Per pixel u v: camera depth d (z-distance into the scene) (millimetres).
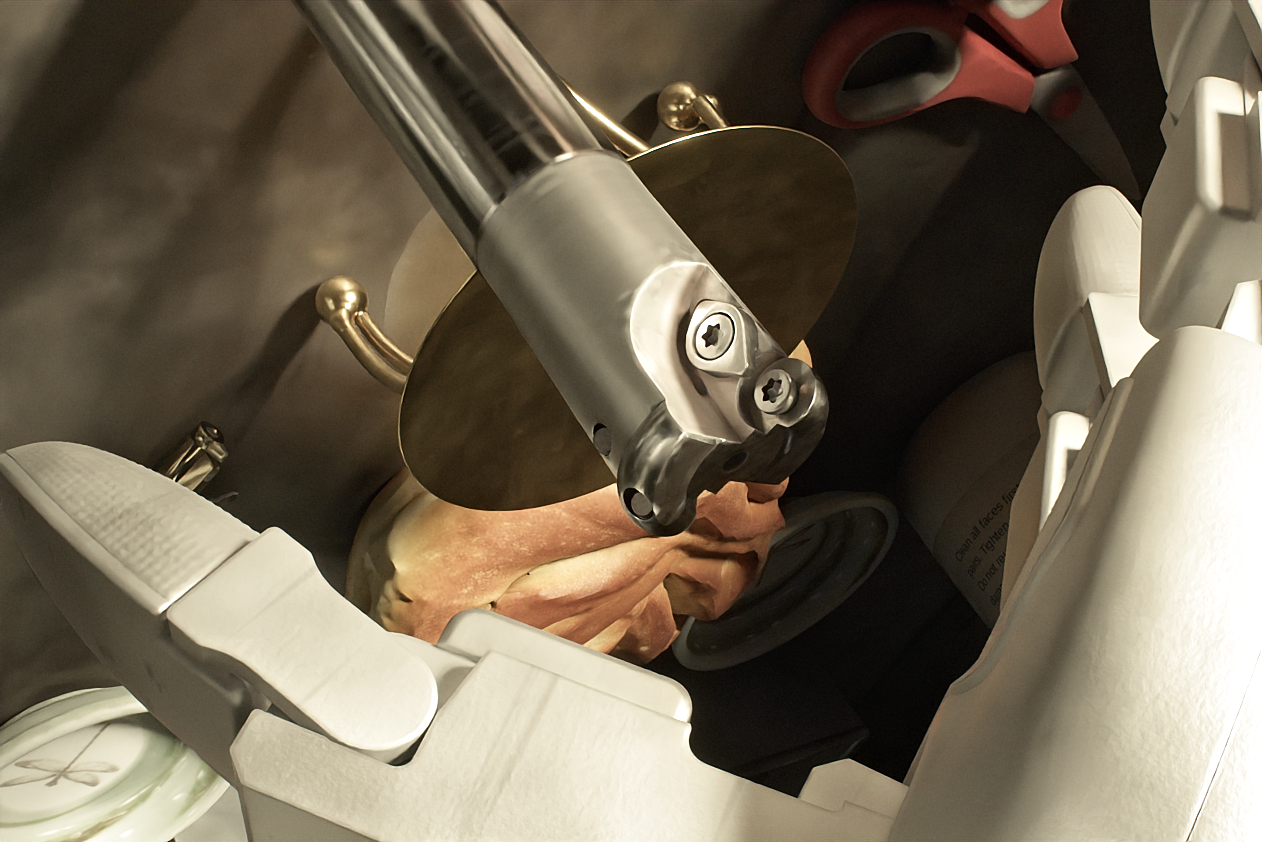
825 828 141
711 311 204
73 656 433
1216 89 175
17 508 162
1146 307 176
